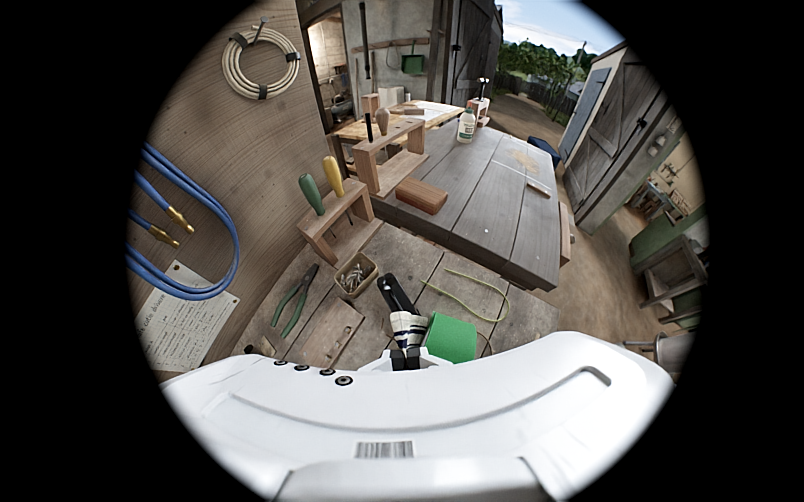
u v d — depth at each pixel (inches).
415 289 11.89
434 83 47.88
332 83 94.68
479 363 2.60
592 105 51.64
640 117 18.40
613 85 26.16
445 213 15.53
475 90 67.65
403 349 4.23
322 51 68.00
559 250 13.68
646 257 39.22
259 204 8.01
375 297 11.51
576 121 75.77
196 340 4.72
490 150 23.03
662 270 33.69
